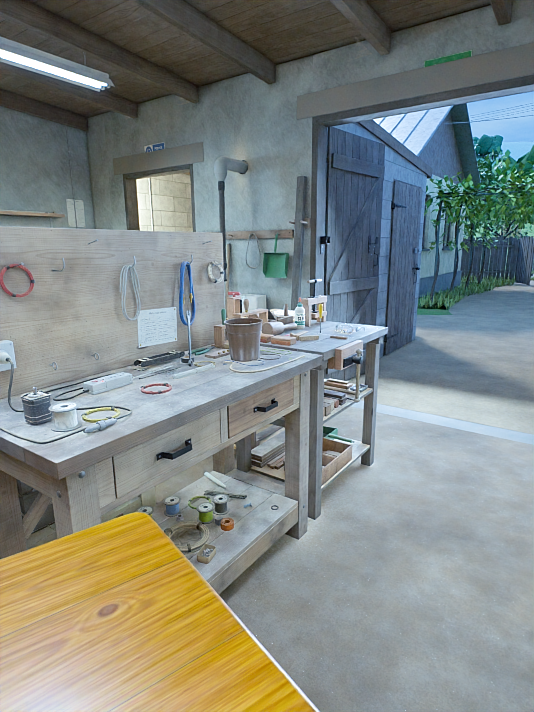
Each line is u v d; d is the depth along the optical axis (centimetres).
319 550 201.3
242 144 396.6
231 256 428.3
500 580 182.5
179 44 336.8
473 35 282.8
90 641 65.8
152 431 120.6
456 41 288.7
